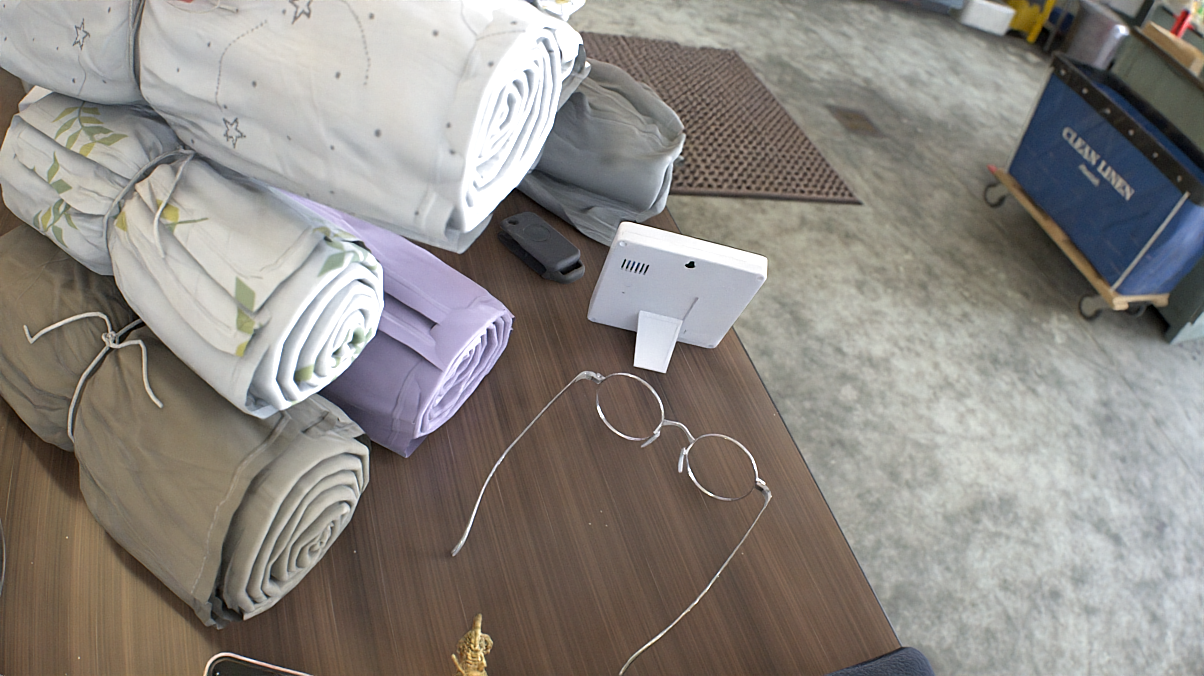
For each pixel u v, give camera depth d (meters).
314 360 0.311
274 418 0.328
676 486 0.476
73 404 0.303
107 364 0.310
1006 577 1.455
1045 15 5.250
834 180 2.422
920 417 1.739
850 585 0.457
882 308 2.008
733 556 0.450
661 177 0.645
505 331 0.484
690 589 0.424
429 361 0.407
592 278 0.593
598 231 0.634
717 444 0.511
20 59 0.306
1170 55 2.329
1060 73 2.280
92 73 0.306
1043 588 1.458
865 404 1.714
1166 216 1.979
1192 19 5.185
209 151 0.320
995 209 2.726
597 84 0.668
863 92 3.140
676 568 0.432
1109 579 1.528
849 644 0.425
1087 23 4.890
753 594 0.434
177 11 0.281
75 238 0.313
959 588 1.403
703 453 0.501
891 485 1.556
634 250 0.476
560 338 0.537
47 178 0.309
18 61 0.306
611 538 0.434
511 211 0.622
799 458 0.523
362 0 0.279
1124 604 1.482
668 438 0.502
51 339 0.303
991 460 1.705
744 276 0.488
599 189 0.647
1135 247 2.106
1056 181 2.374
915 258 2.255
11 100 0.522
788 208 2.225
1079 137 2.254
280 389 0.306
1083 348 2.219
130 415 0.300
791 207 2.235
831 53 3.388
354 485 0.357
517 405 0.483
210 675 0.285
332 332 0.317
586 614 0.394
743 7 3.495
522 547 0.412
